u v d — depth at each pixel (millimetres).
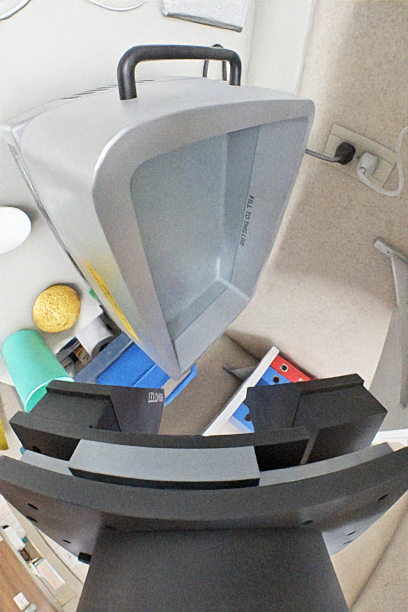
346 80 198
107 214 64
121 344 592
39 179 93
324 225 401
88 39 105
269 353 776
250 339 968
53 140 65
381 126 213
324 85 223
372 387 283
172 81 128
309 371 800
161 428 872
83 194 60
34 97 112
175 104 65
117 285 110
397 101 173
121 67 64
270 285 643
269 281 634
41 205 144
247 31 196
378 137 227
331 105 240
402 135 184
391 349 296
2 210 146
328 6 129
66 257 251
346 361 609
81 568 462
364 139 241
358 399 56
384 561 444
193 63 195
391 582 340
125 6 98
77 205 70
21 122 84
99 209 61
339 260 427
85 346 642
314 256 468
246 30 194
